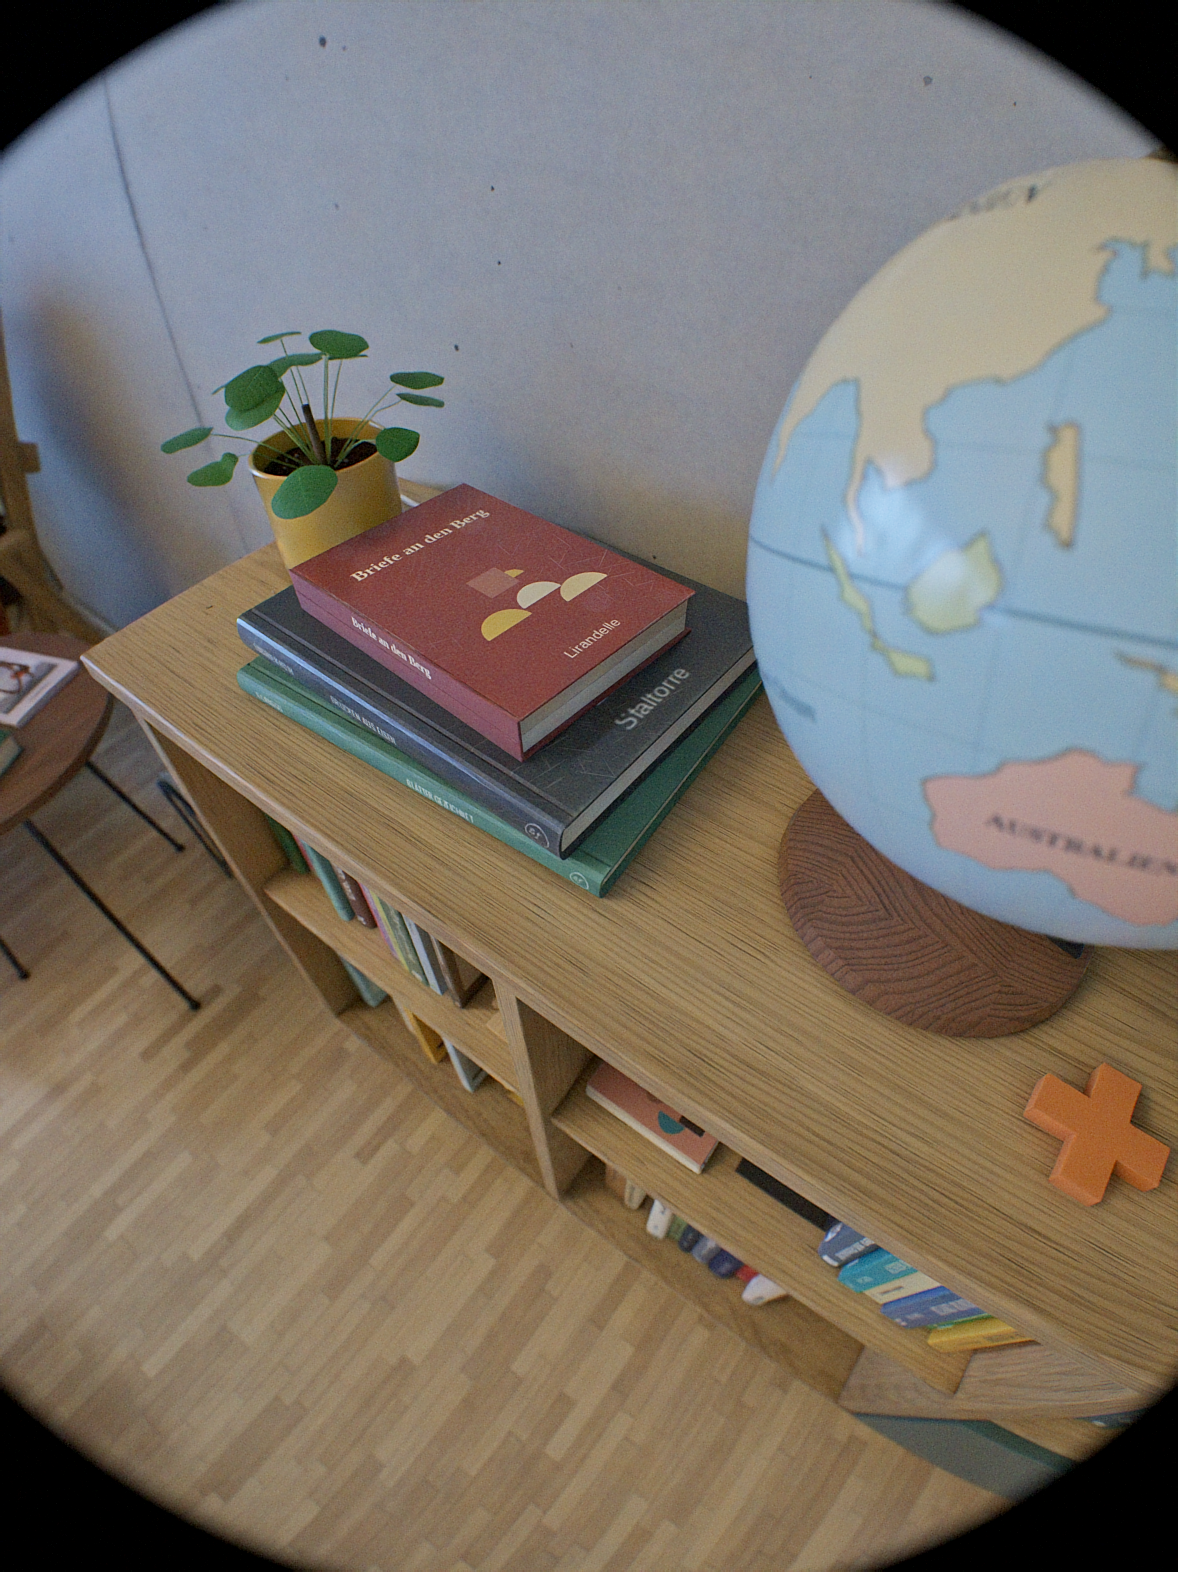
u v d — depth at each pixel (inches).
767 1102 12.64
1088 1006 13.57
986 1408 16.61
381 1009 40.90
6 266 38.59
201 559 46.61
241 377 18.33
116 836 55.10
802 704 8.90
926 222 13.64
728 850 16.24
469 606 17.28
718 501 21.08
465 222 19.95
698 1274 31.99
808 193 14.59
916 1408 20.86
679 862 16.05
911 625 6.90
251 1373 32.53
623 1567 27.08
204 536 44.13
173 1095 41.99
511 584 17.86
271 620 19.11
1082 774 6.28
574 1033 14.10
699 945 14.71
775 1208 22.64
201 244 27.17
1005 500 5.98
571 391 21.69
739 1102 12.65
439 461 27.15
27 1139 39.78
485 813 16.12
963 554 6.33
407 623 16.88
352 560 18.71
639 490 22.52
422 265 21.82
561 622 16.82
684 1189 23.12
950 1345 18.78
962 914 13.90
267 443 22.08
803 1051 13.23
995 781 6.91
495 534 19.41
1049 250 5.86
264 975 47.38
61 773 31.95
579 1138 24.29
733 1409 31.68
